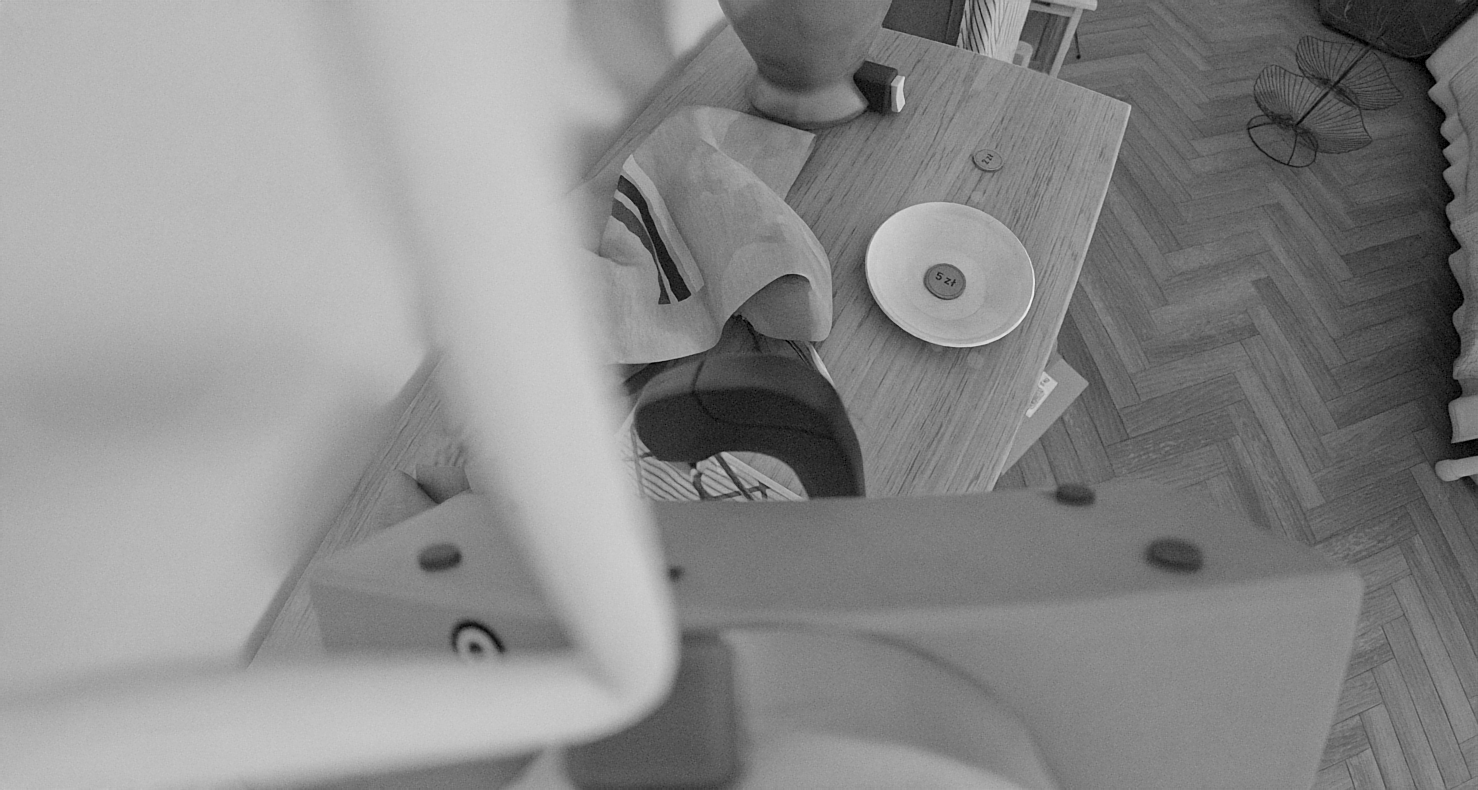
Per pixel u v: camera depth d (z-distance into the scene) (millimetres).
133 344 186
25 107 118
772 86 342
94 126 140
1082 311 1049
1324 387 855
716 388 97
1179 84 1223
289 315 254
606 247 283
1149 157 1154
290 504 303
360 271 283
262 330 243
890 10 692
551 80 333
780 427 101
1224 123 1144
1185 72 1235
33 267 140
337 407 309
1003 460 249
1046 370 916
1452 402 730
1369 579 708
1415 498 728
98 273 163
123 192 159
